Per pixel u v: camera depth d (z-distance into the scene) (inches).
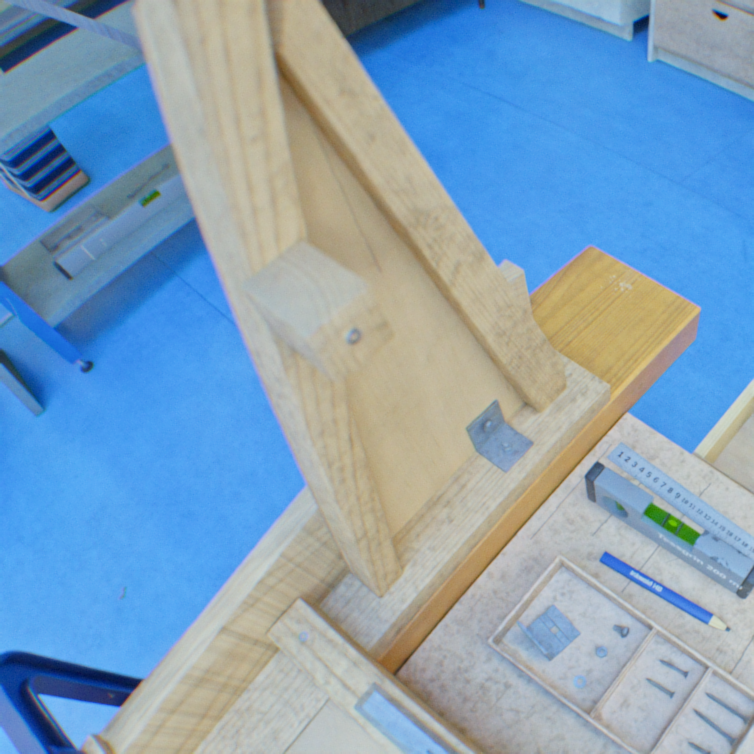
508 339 17.37
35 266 44.72
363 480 14.53
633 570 23.04
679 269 62.38
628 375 24.68
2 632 37.95
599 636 21.97
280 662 17.31
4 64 71.33
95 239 44.67
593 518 24.00
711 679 21.85
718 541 21.94
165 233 48.79
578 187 66.19
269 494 46.61
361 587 18.68
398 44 77.04
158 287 53.90
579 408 22.47
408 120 68.89
